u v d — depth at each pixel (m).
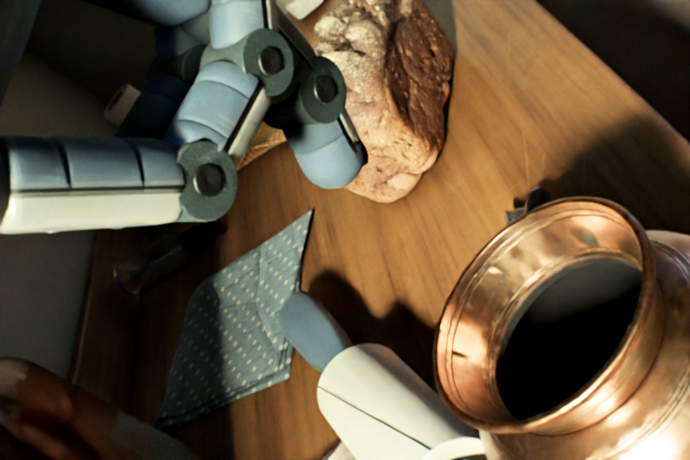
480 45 0.621
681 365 0.257
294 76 0.181
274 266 0.662
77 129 1.051
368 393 0.401
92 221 0.137
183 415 0.634
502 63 0.582
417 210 0.559
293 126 0.190
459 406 0.283
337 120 0.191
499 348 0.318
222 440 0.581
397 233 0.562
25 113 0.982
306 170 0.197
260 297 0.650
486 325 0.319
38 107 1.015
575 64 0.515
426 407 0.379
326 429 0.498
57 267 0.819
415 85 0.563
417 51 0.583
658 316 0.262
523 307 0.323
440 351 0.306
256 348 0.608
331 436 0.490
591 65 0.502
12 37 0.124
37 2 0.131
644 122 0.437
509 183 0.499
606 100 0.472
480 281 0.320
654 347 0.260
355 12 0.569
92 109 1.123
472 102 0.584
